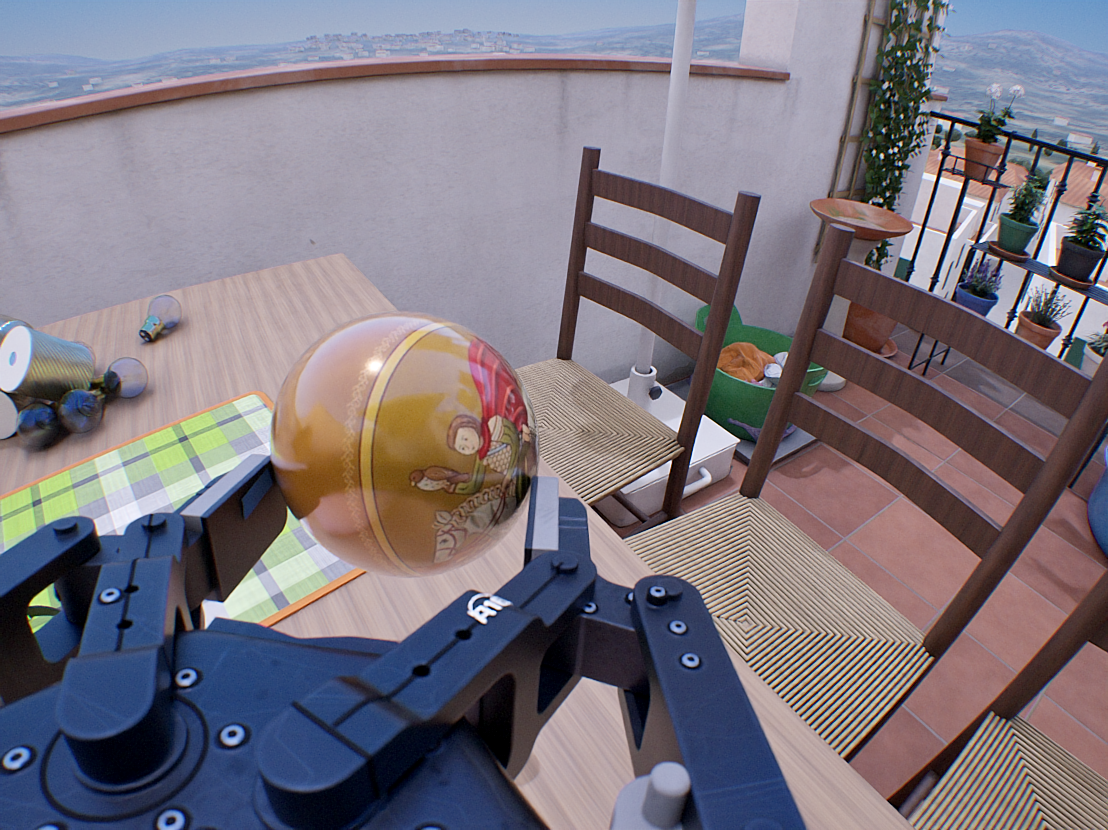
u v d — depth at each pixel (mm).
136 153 882
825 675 664
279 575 404
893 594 1302
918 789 679
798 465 1700
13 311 876
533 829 58
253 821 54
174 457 505
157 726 58
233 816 54
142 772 55
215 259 1058
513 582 100
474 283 1421
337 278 859
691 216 914
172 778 57
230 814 54
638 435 1050
